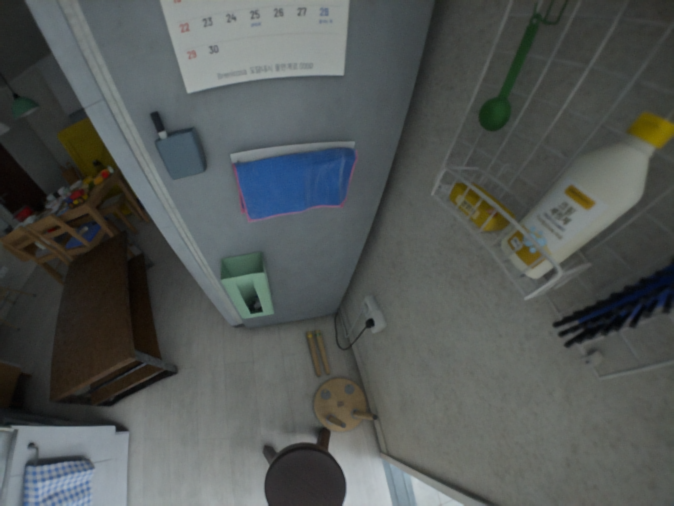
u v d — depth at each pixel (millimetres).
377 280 750
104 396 922
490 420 279
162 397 1063
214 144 359
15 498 287
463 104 231
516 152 181
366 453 823
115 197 1800
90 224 1527
